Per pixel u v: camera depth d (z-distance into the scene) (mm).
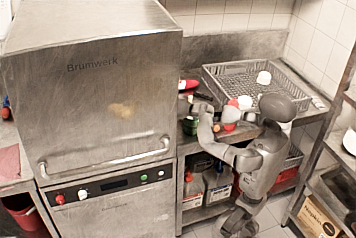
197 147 1508
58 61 863
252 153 1141
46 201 1145
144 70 1066
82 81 955
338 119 2055
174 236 1830
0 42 1257
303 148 2430
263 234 2152
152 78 1104
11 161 1145
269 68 2179
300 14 2161
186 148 1472
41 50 806
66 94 946
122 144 1209
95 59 936
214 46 2058
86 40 881
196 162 2136
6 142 1223
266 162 1169
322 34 2023
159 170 1403
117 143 1192
